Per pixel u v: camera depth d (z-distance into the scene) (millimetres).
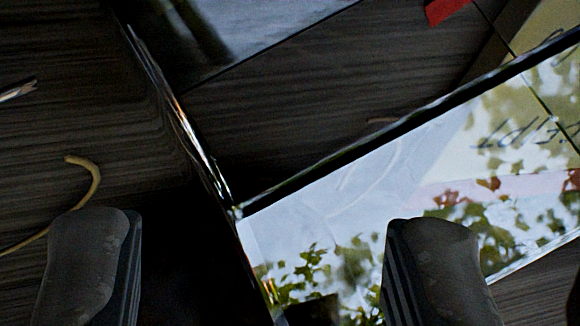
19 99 284
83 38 278
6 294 343
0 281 337
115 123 307
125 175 326
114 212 198
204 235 325
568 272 530
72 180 317
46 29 270
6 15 261
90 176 319
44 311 175
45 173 309
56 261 187
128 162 322
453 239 197
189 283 320
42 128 295
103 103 299
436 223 201
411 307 185
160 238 327
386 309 202
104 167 319
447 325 178
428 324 178
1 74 274
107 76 292
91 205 329
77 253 188
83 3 269
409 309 184
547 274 520
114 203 333
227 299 318
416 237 197
